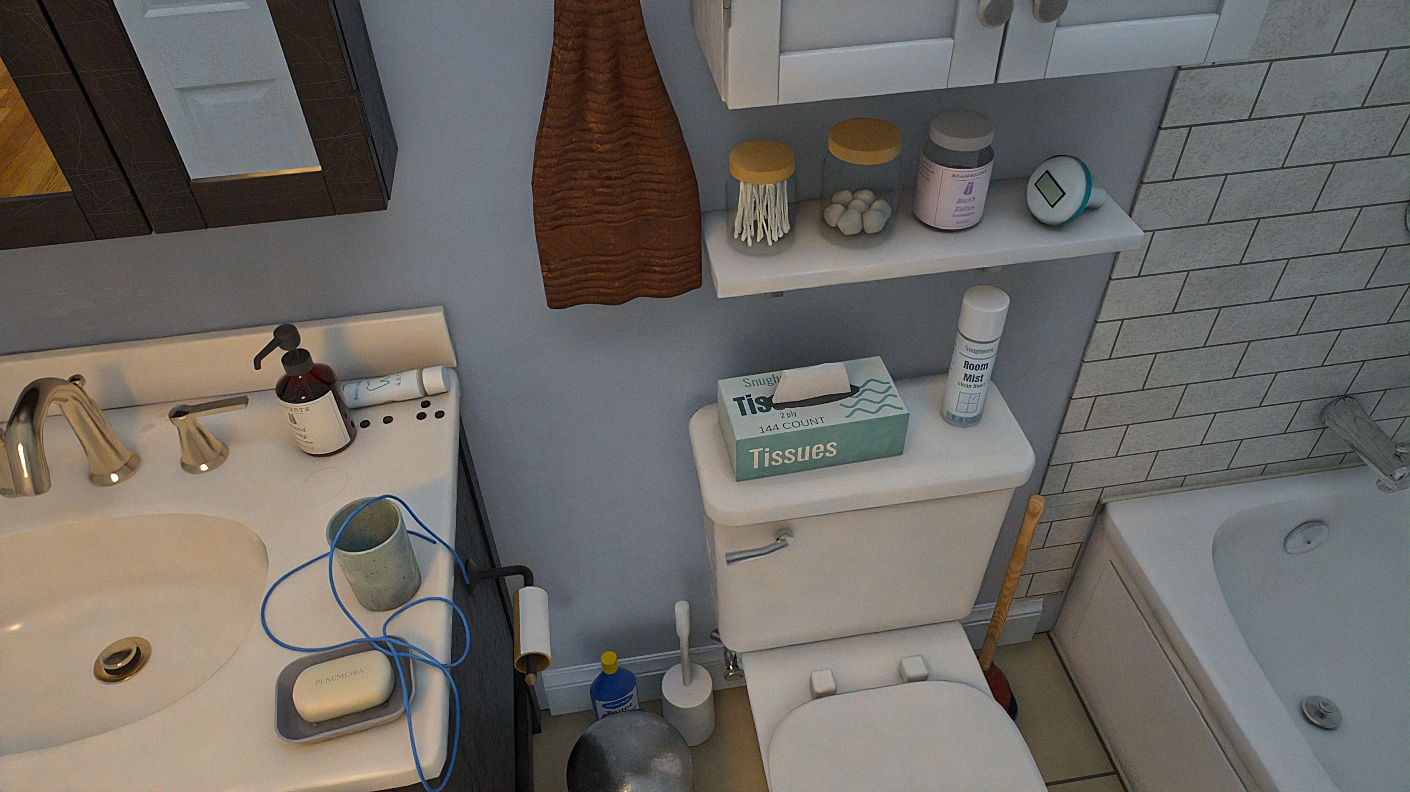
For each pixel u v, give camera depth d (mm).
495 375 1284
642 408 1367
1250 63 1132
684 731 1766
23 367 1135
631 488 1477
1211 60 889
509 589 1598
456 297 1190
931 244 1092
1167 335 1421
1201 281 1357
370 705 861
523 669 1175
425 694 894
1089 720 1819
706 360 1324
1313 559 1757
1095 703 1813
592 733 1534
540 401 1328
